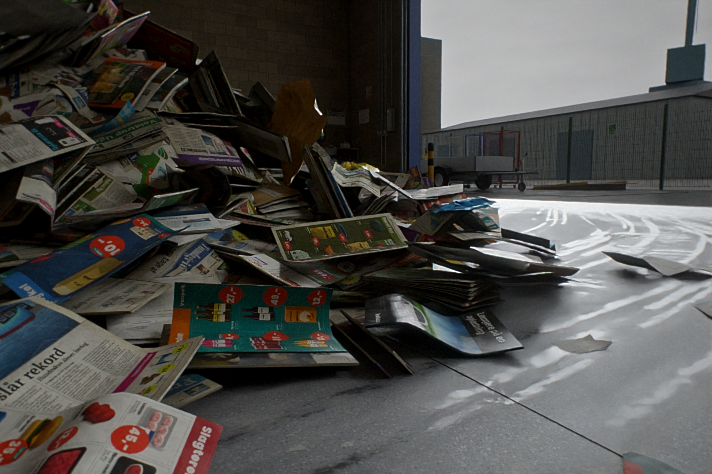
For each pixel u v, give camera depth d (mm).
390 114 8826
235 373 775
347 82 10226
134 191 1358
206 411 656
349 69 10218
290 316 911
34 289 792
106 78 1532
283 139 1825
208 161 1622
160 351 690
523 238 1879
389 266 1373
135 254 883
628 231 2745
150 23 1868
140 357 684
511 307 1164
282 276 1236
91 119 1439
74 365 621
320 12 9779
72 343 651
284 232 1409
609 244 2227
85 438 436
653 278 1476
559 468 518
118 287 955
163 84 1611
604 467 519
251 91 2383
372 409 656
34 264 833
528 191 10519
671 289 1330
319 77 9910
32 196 985
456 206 1620
